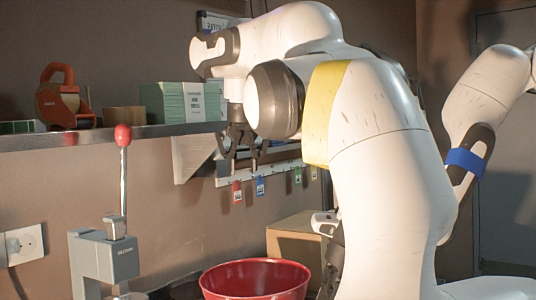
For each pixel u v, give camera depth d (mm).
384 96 437
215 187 1625
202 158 1402
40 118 1032
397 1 3105
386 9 2943
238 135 1040
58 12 1147
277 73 526
